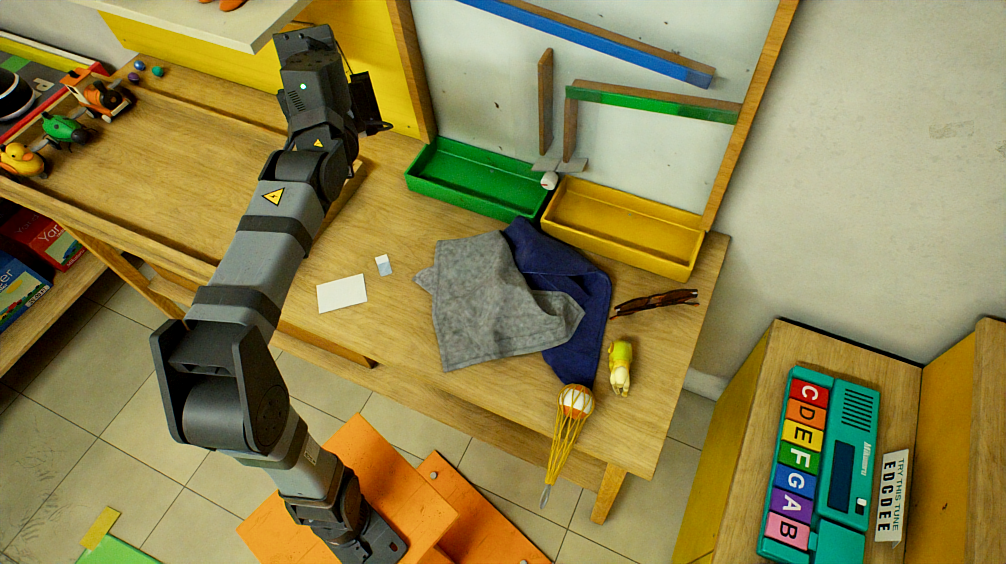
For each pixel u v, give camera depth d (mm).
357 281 1040
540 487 1522
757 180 930
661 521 1463
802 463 966
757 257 1075
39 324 1665
